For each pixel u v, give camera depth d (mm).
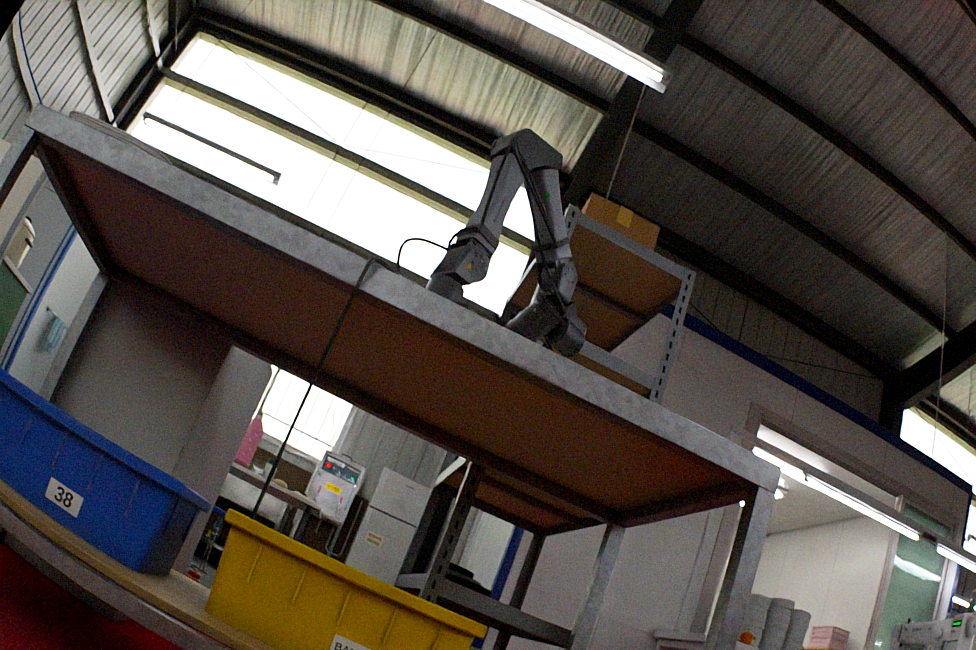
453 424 1661
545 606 3865
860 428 4765
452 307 1118
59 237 5228
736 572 1120
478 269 1237
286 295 1335
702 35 6263
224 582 1078
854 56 5722
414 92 8094
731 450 1176
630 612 3975
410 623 1133
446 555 1716
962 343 7733
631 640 3929
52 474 1039
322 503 6453
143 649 1377
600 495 1725
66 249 5218
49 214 5248
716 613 1119
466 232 1264
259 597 1086
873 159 6565
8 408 1038
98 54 6135
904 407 8602
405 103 8103
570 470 1630
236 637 957
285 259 1094
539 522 2488
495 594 3812
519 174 1320
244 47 8045
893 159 6444
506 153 1292
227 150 4808
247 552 1098
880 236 7325
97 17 5708
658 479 1450
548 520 2401
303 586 1107
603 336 2707
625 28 6510
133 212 1265
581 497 1781
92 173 1171
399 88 8118
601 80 7126
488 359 1136
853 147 6516
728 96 6702
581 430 1364
